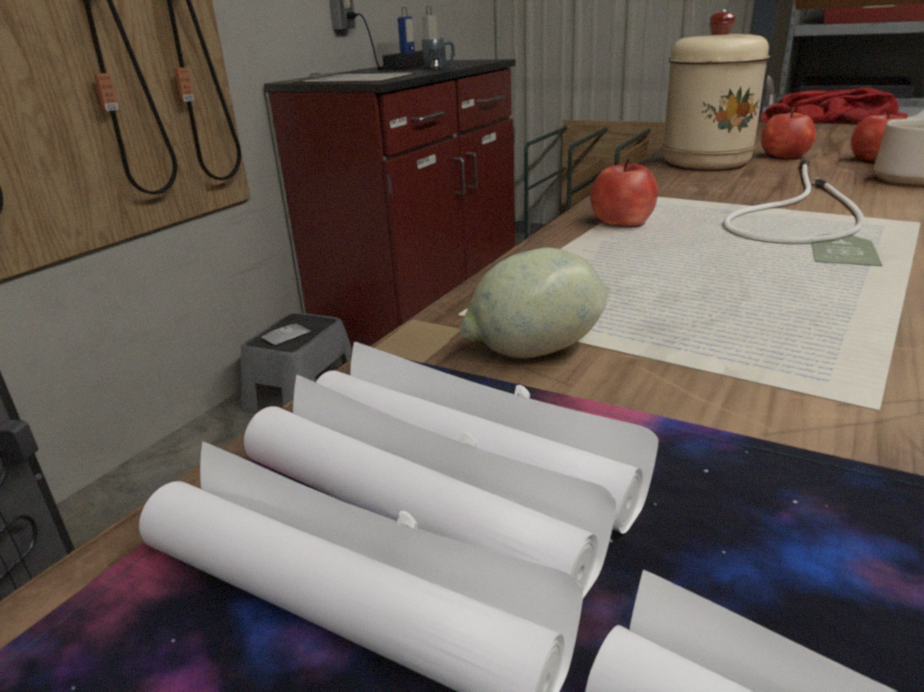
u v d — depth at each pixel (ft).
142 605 0.924
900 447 1.166
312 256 7.656
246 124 6.902
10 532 2.254
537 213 12.064
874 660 0.792
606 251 2.163
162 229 6.270
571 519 0.960
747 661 0.709
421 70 7.511
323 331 7.098
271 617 0.893
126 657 0.848
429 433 1.053
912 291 1.765
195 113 6.266
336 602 0.808
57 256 5.395
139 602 0.929
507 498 1.015
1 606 0.940
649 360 1.494
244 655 0.842
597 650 0.823
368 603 0.792
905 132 2.632
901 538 0.966
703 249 2.135
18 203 5.066
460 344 1.613
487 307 1.425
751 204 2.582
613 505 0.918
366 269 7.335
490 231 8.882
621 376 1.436
